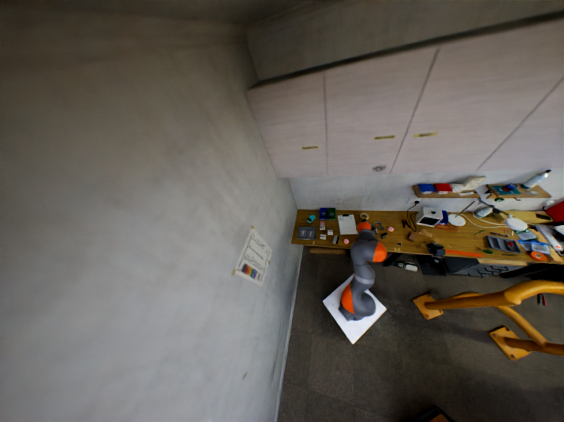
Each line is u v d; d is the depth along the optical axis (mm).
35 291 226
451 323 1522
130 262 353
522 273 1472
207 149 582
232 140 730
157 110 404
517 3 557
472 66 569
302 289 2093
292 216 1865
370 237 1028
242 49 781
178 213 473
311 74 698
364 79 675
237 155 772
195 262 536
